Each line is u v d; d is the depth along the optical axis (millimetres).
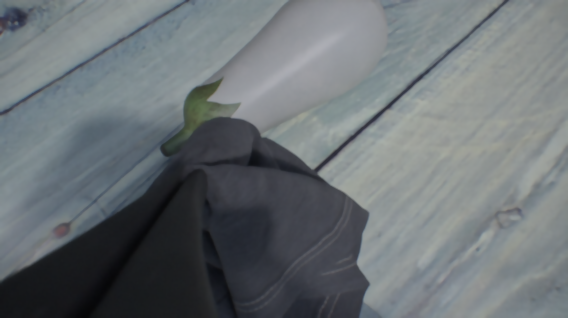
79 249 90
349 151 289
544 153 292
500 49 334
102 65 319
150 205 114
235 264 176
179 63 321
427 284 250
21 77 312
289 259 200
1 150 284
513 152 292
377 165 285
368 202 273
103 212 266
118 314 68
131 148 287
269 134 294
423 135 297
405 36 338
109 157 284
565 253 260
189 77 315
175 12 345
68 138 290
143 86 311
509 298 247
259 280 187
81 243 93
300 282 213
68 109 300
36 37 330
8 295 74
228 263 176
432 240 262
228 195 155
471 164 287
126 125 295
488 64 327
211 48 328
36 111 299
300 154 288
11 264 250
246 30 338
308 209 197
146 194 122
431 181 280
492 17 350
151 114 300
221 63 322
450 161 288
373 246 260
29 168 279
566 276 254
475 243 262
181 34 334
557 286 251
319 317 229
